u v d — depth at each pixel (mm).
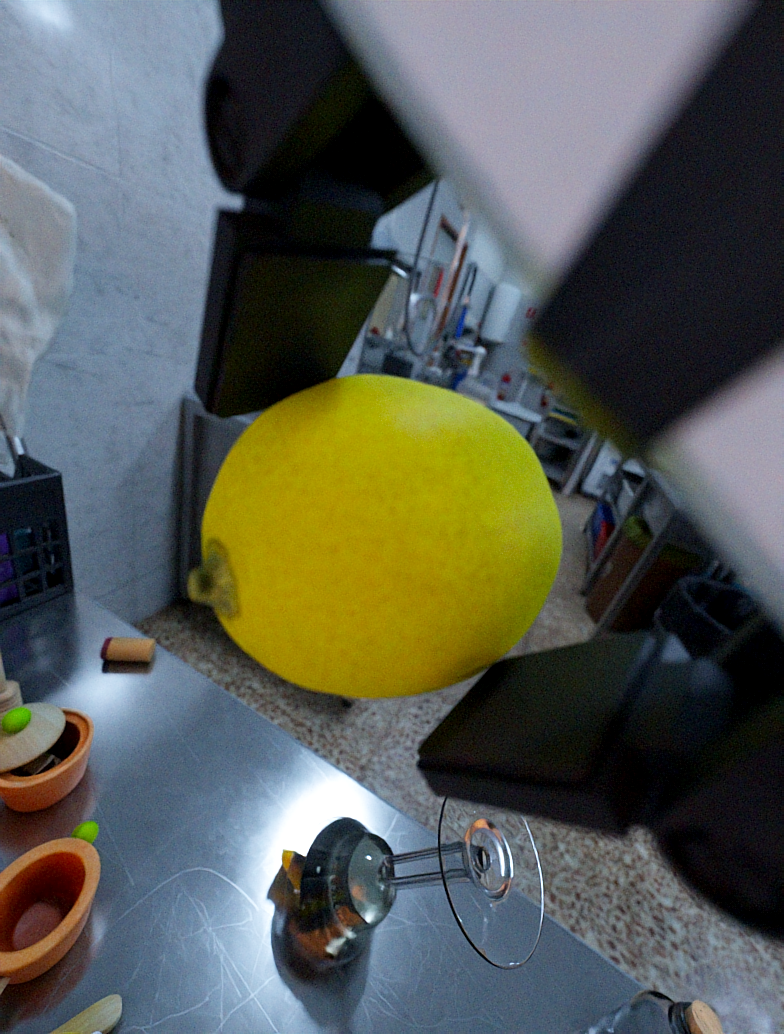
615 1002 294
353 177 58
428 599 63
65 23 740
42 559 429
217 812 324
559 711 57
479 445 73
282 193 54
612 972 308
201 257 1127
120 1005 227
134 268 986
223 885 288
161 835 303
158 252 1021
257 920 278
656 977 1008
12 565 408
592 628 2265
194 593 67
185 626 1525
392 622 62
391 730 1378
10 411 727
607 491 3364
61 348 919
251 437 73
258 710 1312
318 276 64
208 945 263
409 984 272
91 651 415
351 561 60
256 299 61
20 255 689
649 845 1278
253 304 61
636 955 1033
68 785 302
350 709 1407
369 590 60
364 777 1216
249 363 73
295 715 1331
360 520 60
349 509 61
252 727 390
